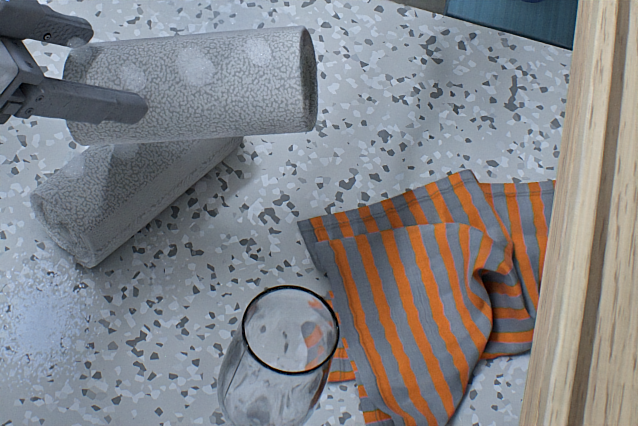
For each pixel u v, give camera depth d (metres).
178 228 1.033
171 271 1.012
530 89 1.142
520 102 1.133
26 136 1.060
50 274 0.999
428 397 0.970
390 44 1.149
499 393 0.988
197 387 0.965
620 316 0.467
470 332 0.993
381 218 1.057
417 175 1.083
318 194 1.063
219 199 1.050
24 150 1.053
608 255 0.480
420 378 0.979
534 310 1.001
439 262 1.025
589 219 0.473
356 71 1.130
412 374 0.980
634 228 0.488
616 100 0.518
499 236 1.047
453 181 1.076
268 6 1.156
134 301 0.996
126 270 1.008
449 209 1.066
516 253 1.040
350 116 1.106
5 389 0.945
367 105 1.113
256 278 1.018
